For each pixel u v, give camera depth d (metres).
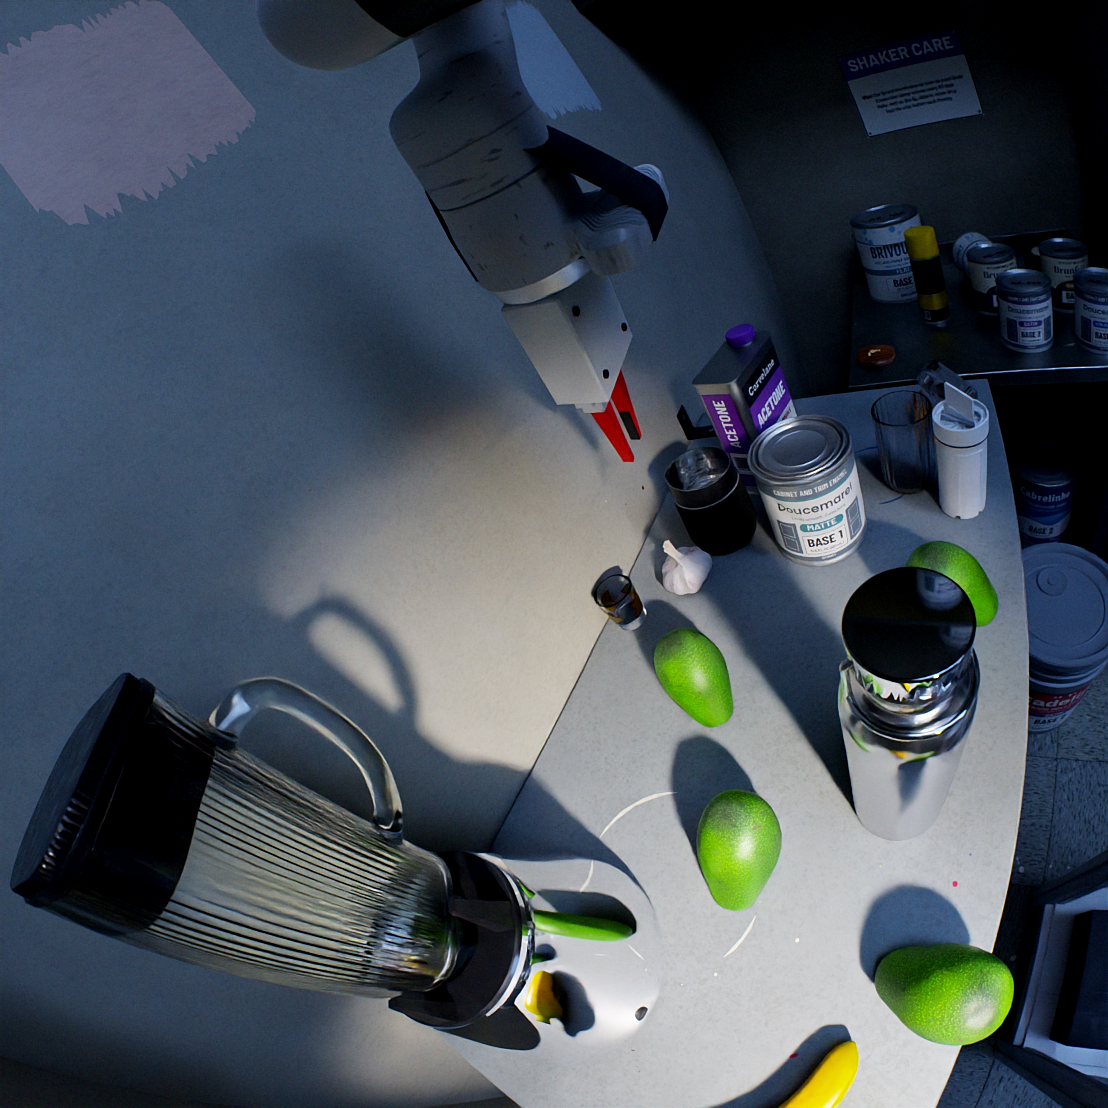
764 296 1.123
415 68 0.380
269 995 0.301
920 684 0.154
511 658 0.507
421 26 0.119
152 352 0.260
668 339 0.739
